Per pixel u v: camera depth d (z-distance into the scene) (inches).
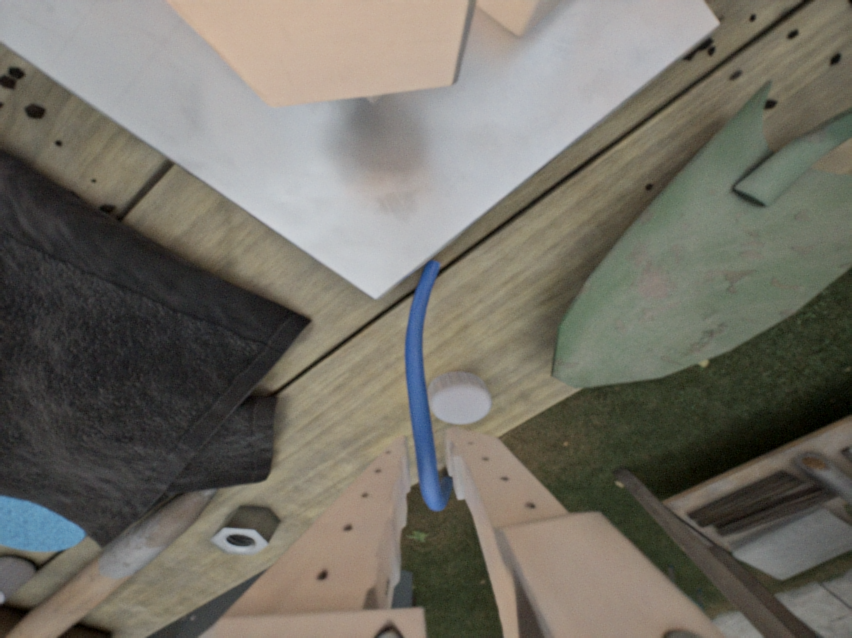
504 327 5.43
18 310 4.63
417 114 3.67
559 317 5.38
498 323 5.40
